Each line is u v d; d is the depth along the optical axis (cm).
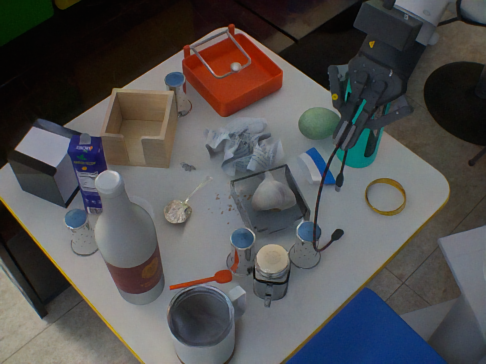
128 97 109.4
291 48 173.9
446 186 107.0
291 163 109.7
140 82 120.8
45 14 160.1
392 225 102.4
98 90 162.5
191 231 101.6
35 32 166.6
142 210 81.2
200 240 100.7
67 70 166.8
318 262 98.1
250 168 104.3
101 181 72.9
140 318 92.8
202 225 102.3
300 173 108.4
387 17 68.5
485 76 205.0
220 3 183.1
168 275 97.0
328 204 104.8
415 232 101.9
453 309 122.8
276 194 99.1
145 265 84.1
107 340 167.5
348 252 99.5
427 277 179.1
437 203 105.0
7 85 163.8
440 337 129.9
